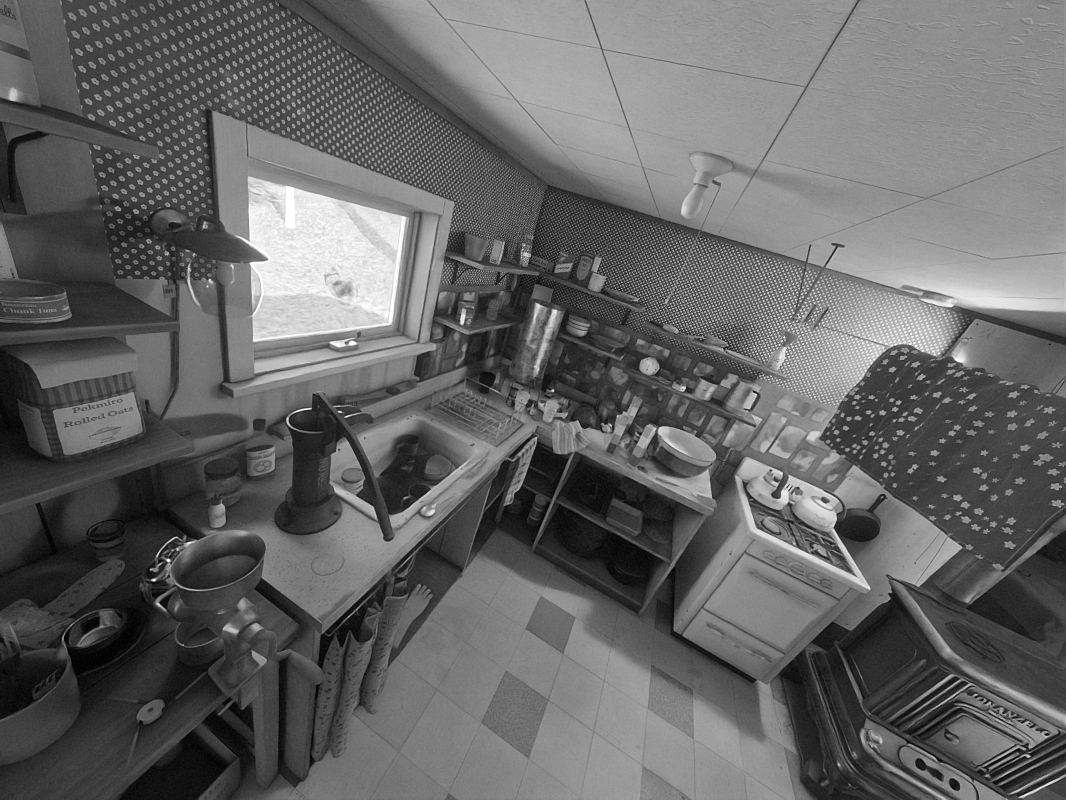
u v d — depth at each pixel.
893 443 0.878
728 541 1.872
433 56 0.855
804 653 2.015
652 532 2.149
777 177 0.871
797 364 1.975
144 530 0.906
